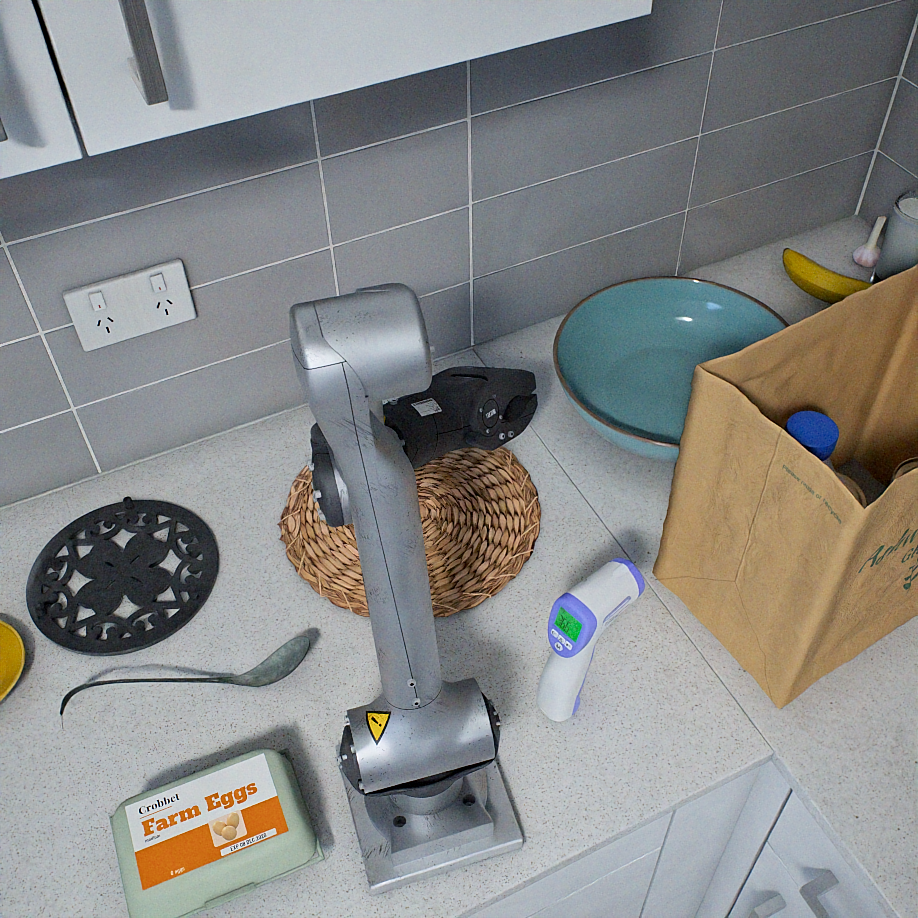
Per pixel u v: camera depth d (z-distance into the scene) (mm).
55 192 921
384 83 995
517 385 1007
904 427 1065
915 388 1028
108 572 1066
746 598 941
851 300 910
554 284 1289
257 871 815
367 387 589
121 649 1004
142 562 1074
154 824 822
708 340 1277
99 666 1000
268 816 824
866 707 957
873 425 1112
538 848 874
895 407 1068
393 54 630
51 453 1116
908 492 789
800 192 1382
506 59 1037
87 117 573
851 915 946
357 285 1148
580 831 883
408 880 849
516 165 1134
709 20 1118
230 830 817
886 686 971
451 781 820
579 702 959
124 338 1047
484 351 1295
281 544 1096
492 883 855
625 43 1089
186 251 1022
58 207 932
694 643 1006
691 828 1049
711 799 1011
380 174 1063
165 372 1110
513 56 1038
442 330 1256
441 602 1036
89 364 1060
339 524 805
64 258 968
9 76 540
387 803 861
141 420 1140
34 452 1104
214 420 1188
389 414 897
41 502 1141
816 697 964
